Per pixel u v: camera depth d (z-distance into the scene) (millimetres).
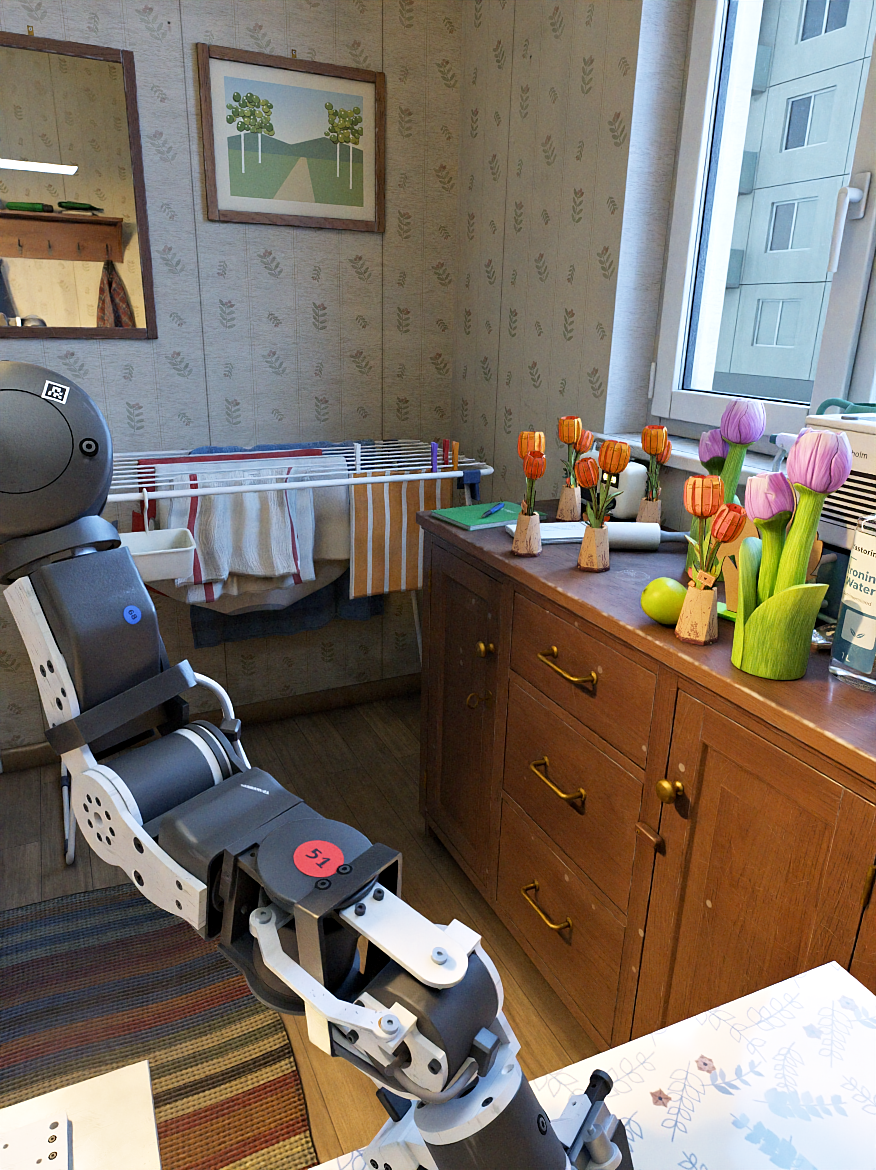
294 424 2333
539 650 1378
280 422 2313
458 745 1737
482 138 2173
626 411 1860
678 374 1763
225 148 2028
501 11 2018
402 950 368
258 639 2490
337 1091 1354
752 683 949
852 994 608
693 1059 551
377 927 377
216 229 2084
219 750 496
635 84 1620
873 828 821
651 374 1810
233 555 1889
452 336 2466
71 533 461
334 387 2351
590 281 1826
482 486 2412
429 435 2534
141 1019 1477
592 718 1258
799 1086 533
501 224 2138
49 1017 1477
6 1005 1500
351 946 412
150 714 501
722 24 1550
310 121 2095
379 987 363
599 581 1308
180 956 1622
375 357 2378
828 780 865
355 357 2352
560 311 1945
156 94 1936
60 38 1822
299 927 376
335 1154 1253
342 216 2204
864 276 1330
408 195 2275
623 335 1792
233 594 1948
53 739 475
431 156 2270
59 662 456
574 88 1795
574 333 1905
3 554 456
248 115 2027
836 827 863
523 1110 362
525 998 1548
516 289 2110
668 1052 556
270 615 2355
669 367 1767
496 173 2130
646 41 1602
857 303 1345
